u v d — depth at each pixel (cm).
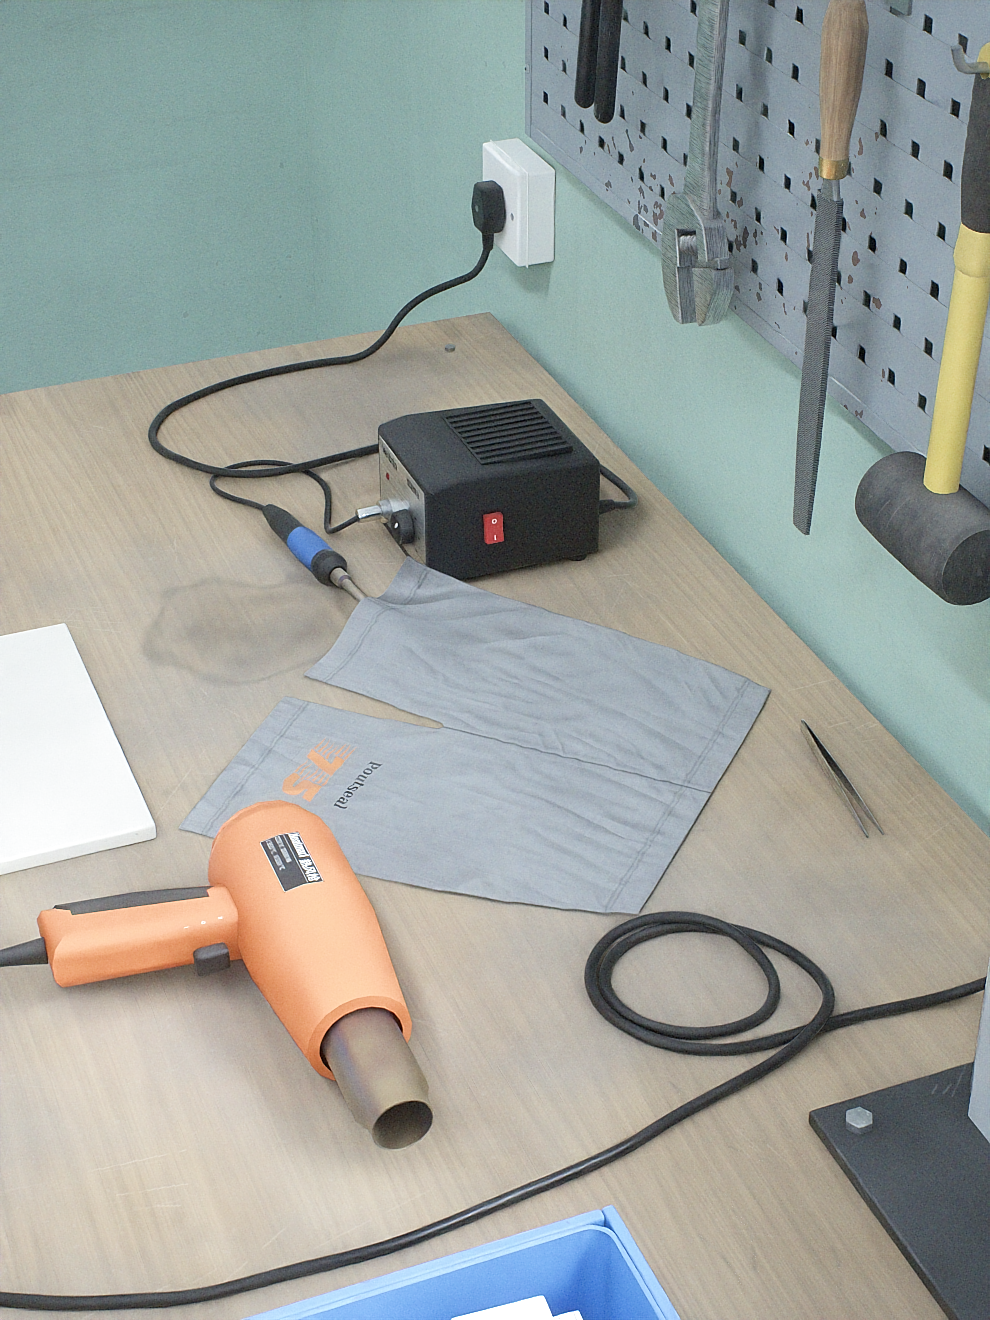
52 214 256.7
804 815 145.0
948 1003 130.0
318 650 161.5
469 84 209.3
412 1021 128.8
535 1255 106.2
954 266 133.3
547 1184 117.5
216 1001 130.2
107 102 252.4
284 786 147.4
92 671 159.3
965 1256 112.7
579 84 166.5
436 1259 105.0
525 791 146.8
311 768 149.1
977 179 120.0
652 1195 117.5
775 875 139.9
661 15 163.5
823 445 158.0
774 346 157.3
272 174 264.4
